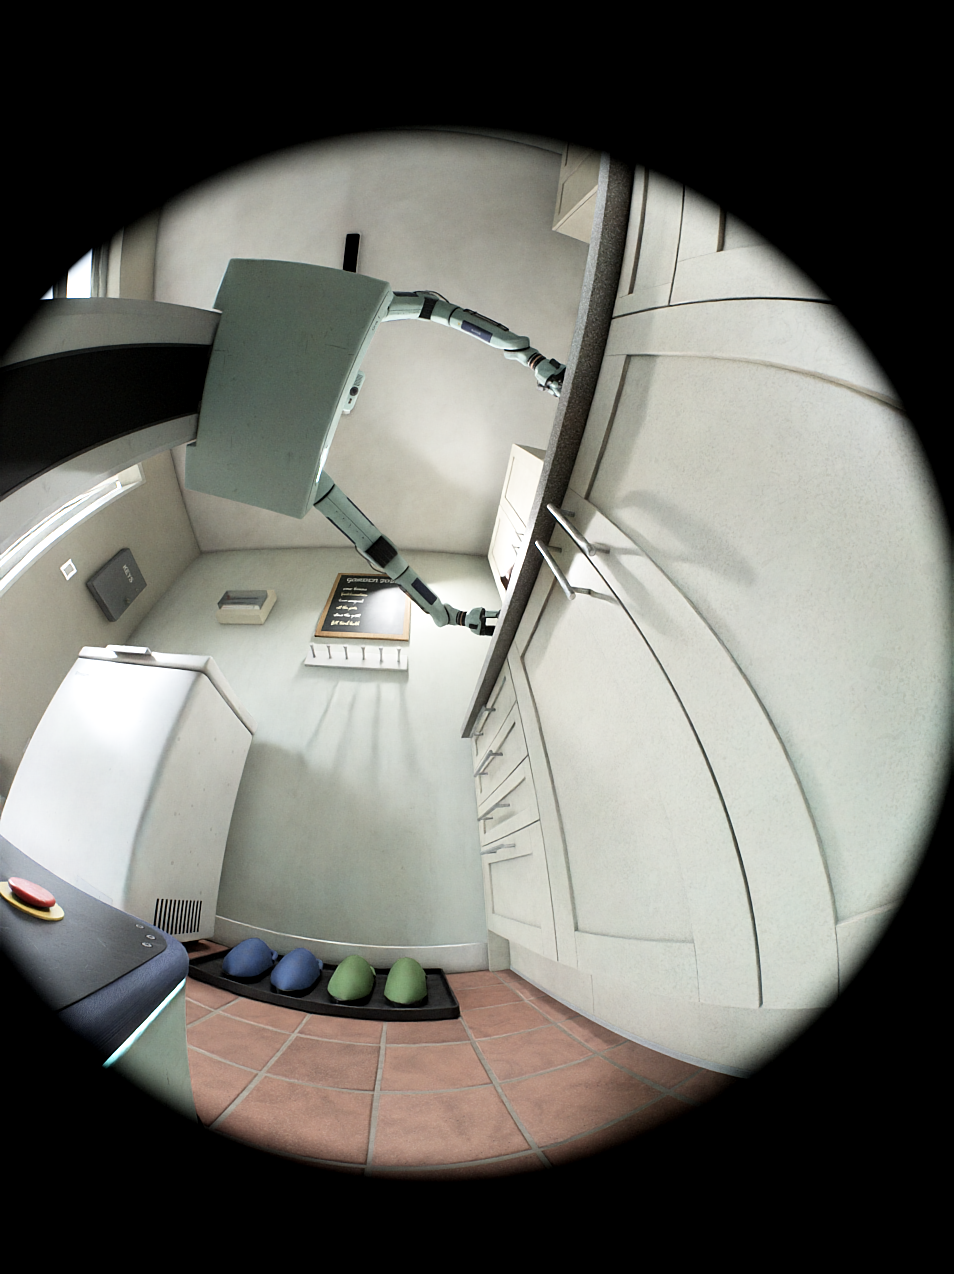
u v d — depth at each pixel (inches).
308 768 40.14
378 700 49.94
